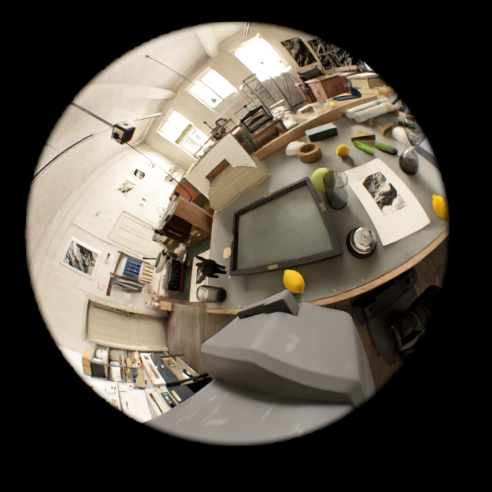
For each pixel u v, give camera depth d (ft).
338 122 1.087
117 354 2.907
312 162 1.250
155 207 11.219
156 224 10.768
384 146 0.451
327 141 1.176
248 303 1.122
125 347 3.739
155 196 11.604
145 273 7.681
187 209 2.844
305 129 1.474
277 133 6.676
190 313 6.182
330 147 1.113
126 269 6.705
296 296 0.851
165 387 1.477
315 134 1.225
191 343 4.966
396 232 0.401
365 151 0.683
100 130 2.378
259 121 5.896
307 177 1.166
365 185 0.692
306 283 0.845
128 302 5.919
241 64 4.740
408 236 0.304
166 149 13.803
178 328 6.373
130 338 4.704
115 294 5.347
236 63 4.612
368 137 0.658
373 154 0.626
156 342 6.131
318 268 0.827
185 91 7.204
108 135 4.342
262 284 1.123
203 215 3.237
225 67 5.062
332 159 1.051
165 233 3.253
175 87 6.276
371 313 1.148
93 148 3.580
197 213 3.079
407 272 0.786
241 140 7.600
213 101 4.867
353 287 0.564
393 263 0.375
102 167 6.232
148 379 1.682
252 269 1.201
